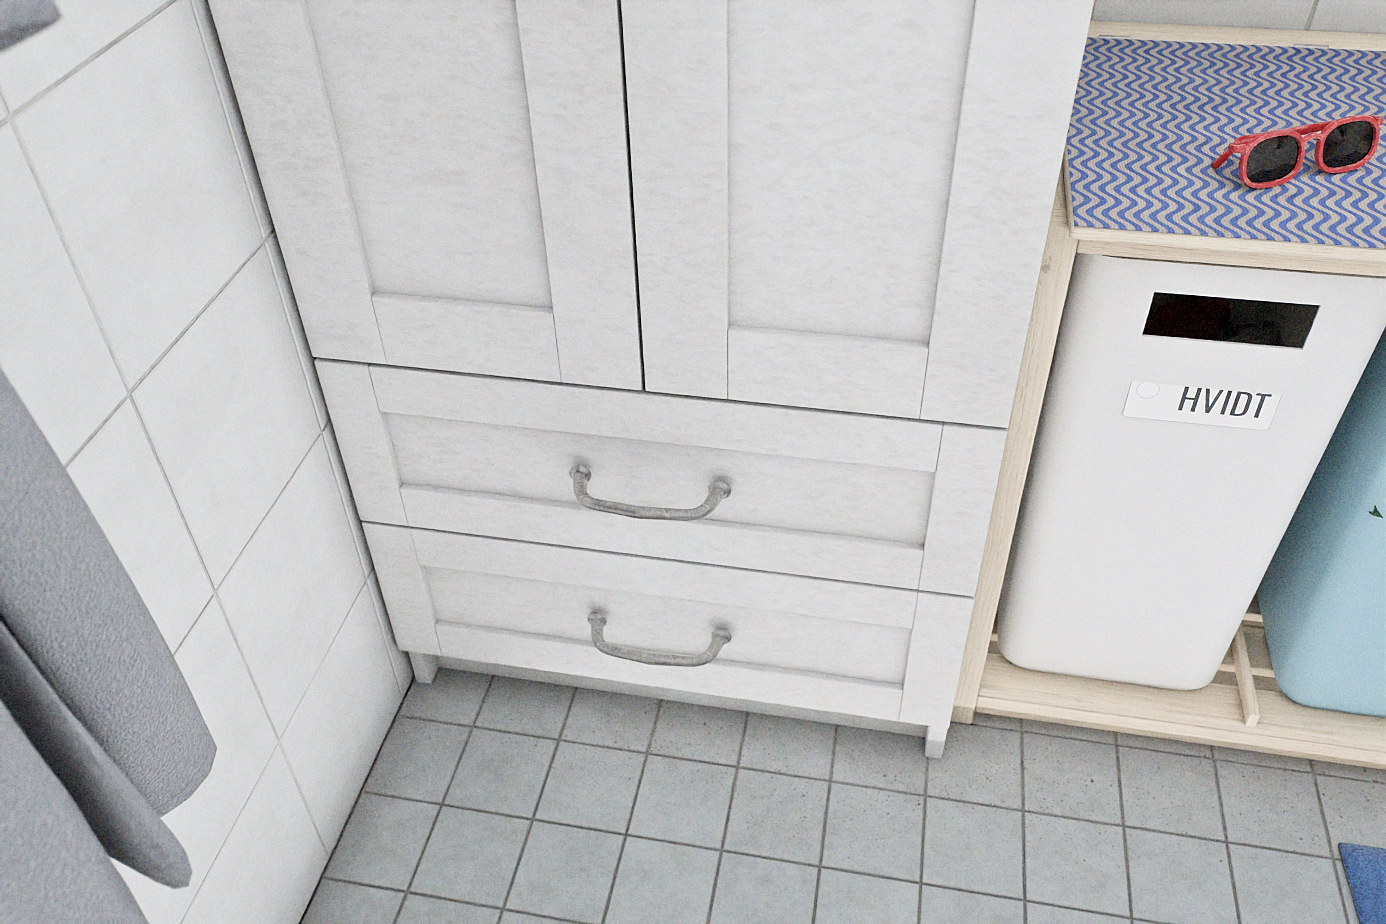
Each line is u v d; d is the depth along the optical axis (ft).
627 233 2.920
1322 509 3.815
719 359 3.121
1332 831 3.934
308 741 3.698
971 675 4.103
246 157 2.996
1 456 1.681
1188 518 3.577
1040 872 3.848
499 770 4.188
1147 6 3.747
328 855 3.942
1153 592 3.814
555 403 3.336
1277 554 4.216
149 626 2.187
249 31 2.757
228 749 3.221
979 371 2.987
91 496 2.548
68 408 2.445
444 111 2.825
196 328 2.860
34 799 1.672
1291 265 2.896
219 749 3.175
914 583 3.533
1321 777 4.088
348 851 3.965
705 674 4.015
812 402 3.157
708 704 4.368
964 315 2.888
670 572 3.710
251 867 3.422
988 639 3.969
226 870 3.285
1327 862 3.852
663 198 2.835
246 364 3.098
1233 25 3.737
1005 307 2.851
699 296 3.002
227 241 2.951
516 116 2.797
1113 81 3.440
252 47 2.783
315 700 3.713
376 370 3.386
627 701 4.400
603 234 2.935
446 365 3.321
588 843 3.965
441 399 3.411
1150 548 3.689
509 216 2.985
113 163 2.503
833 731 4.278
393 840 3.991
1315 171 3.010
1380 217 2.834
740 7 2.525
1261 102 3.312
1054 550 3.773
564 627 4.037
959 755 4.189
